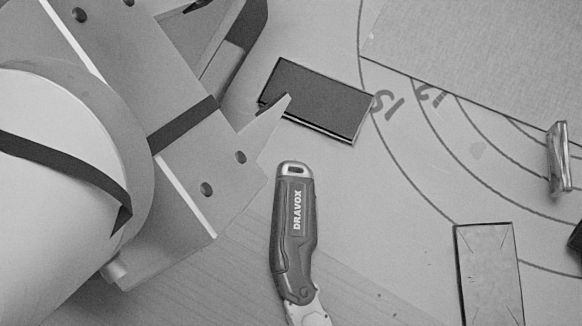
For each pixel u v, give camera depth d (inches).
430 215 23.94
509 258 23.03
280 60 25.38
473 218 23.75
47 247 8.28
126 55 12.13
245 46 24.96
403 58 25.00
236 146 13.45
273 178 24.84
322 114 24.79
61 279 8.74
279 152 25.01
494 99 24.32
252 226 24.59
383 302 23.54
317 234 24.26
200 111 12.97
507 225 23.25
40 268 8.20
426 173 24.24
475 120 24.42
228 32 21.99
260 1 24.00
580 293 22.88
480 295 22.90
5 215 7.91
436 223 23.86
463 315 22.86
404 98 24.87
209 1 17.84
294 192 23.77
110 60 11.71
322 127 24.70
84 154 9.34
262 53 25.85
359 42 25.49
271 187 24.78
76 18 11.52
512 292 22.80
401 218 24.03
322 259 24.07
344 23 25.71
